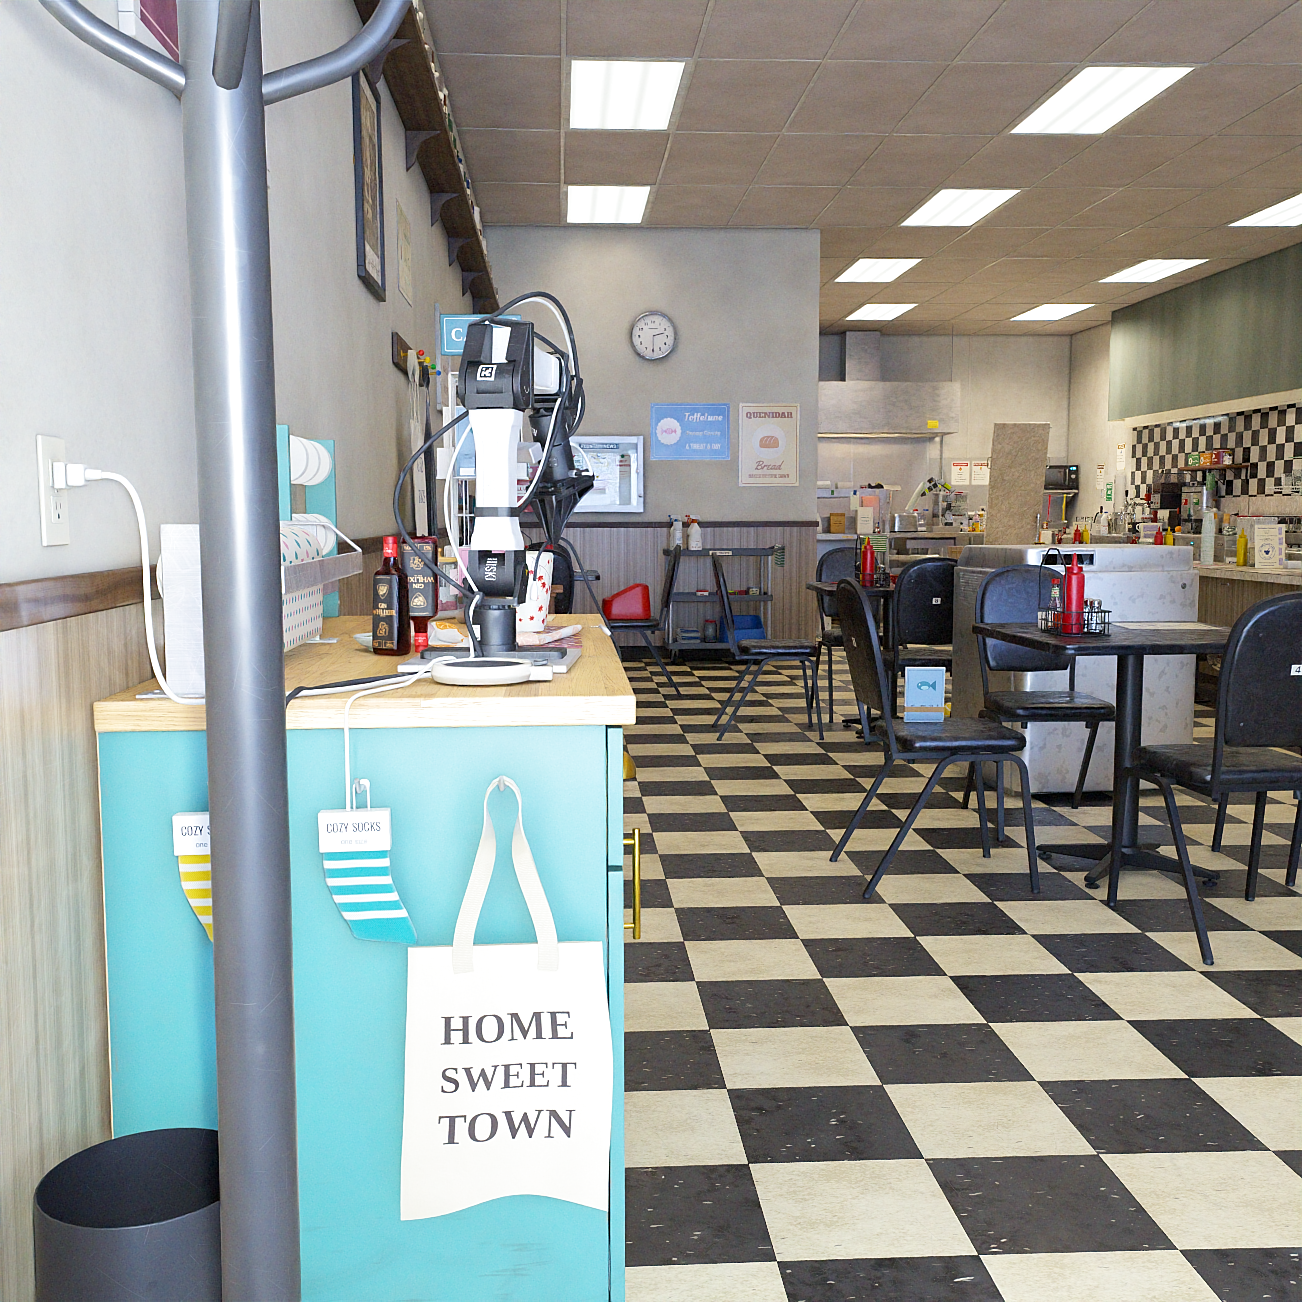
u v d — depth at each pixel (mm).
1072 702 4659
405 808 1597
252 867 807
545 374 2066
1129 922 3728
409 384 4981
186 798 1580
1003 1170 2332
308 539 2143
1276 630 3312
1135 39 6197
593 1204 1607
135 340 1760
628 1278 2007
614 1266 1673
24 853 1374
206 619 798
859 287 12856
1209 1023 2999
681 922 3727
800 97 6992
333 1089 1626
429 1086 1581
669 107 7154
